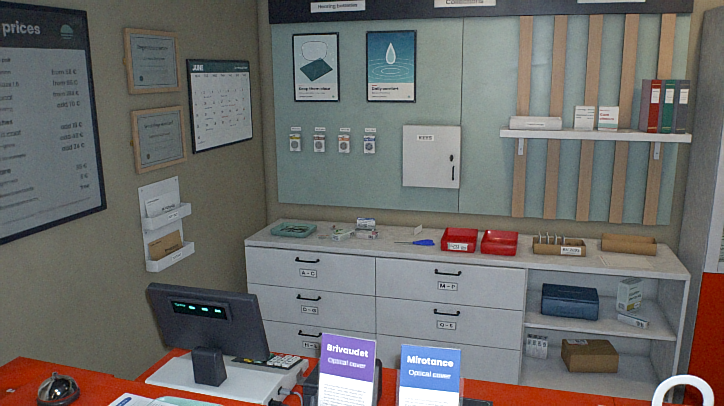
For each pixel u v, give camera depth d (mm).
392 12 2815
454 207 2976
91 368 1974
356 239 2866
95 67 1920
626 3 2508
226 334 1377
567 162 2764
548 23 2647
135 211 2173
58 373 1237
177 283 2474
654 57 2549
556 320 2586
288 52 3045
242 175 3009
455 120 2874
